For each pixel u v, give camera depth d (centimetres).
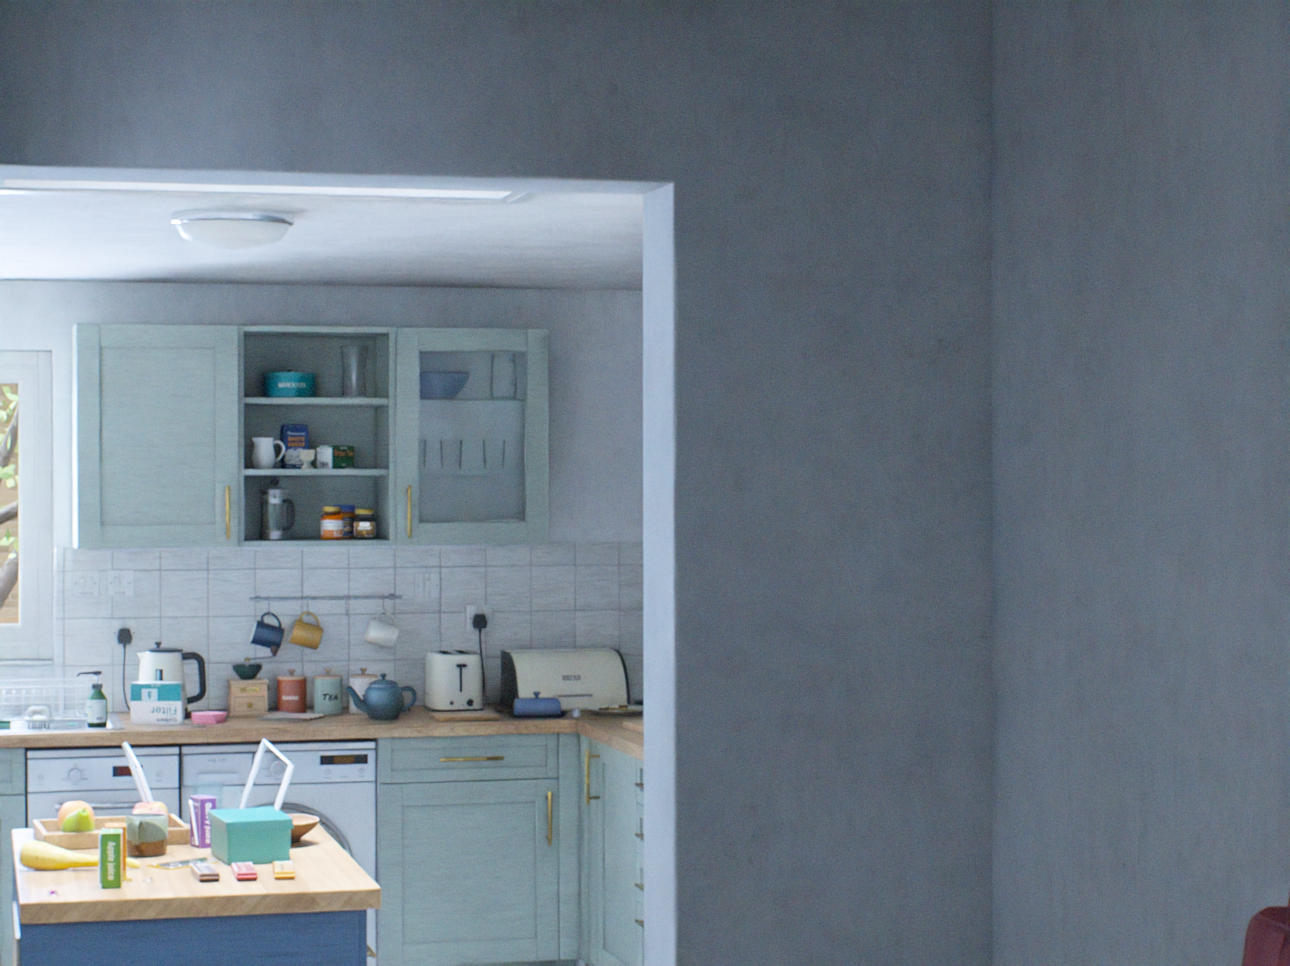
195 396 824.3
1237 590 257.1
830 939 314.2
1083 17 292.4
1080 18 293.2
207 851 539.3
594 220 640.1
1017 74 310.9
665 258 312.7
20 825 784.8
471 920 819.4
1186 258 267.7
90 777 788.2
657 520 316.7
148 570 850.3
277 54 297.5
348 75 299.5
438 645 873.5
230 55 296.2
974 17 318.2
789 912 312.9
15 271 800.7
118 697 847.9
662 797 314.8
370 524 848.2
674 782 309.6
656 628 317.3
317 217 631.3
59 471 843.8
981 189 318.5
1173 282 270.6
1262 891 252.3
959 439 318.0
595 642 886.7
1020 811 310.7
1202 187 264.2
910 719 316.6
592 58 306.5
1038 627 305.2
